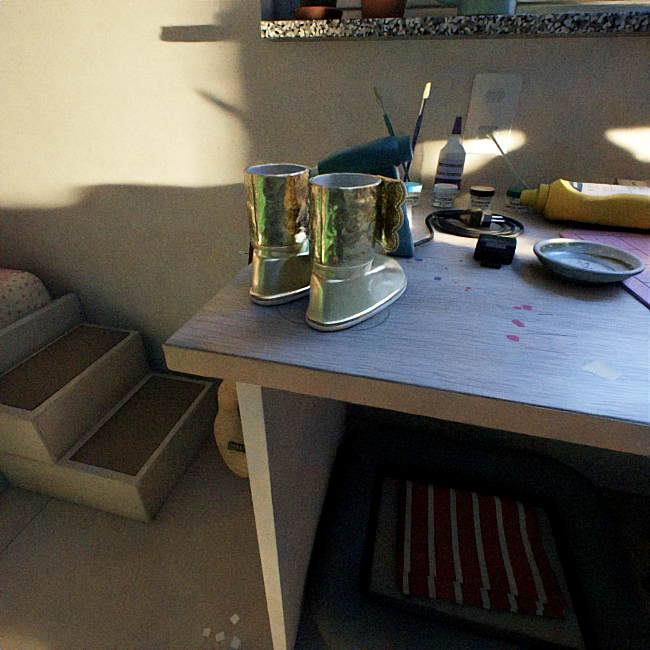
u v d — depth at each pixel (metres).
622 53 0.579
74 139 0.875
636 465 0.953
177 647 0.705
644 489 0.976
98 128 0.847
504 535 0.803
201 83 0.747
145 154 0.851
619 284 0.369
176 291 1.030
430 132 0.694
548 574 0.740
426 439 0.956
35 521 0.907
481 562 0.755
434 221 0.530
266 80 0.716
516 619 0.691
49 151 0.907
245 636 0.720
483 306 0.326
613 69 0.590
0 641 0.709
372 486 0.882
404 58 0.648
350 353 0.264
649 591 0.792
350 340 0.278
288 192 0.280
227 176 0.830
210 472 1.031
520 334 0.288
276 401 0.378
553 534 0.827
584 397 0.228
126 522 0.908
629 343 0.280
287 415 0.427
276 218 0.287
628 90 0.598
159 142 0.829
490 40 0.608
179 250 0.960
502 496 0.935
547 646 0.671
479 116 0.655
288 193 0.280
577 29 0.534
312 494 0.667
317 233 0.259
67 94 0.825
